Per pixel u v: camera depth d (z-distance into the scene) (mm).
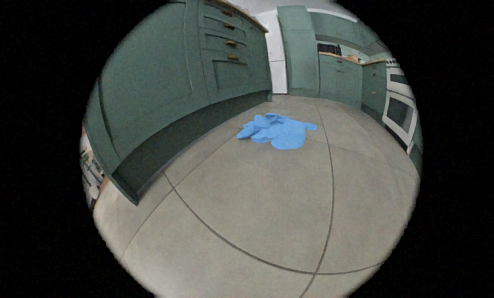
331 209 140
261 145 352
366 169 176
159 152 287
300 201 175
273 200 189
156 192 214
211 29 190
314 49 804
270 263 91
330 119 518
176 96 254
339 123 463
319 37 683
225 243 125
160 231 118
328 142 320
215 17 141
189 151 387
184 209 179
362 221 83
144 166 230
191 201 198
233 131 479
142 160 220
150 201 183
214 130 530
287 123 335
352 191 149
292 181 218
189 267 71
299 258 86
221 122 567
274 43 991
